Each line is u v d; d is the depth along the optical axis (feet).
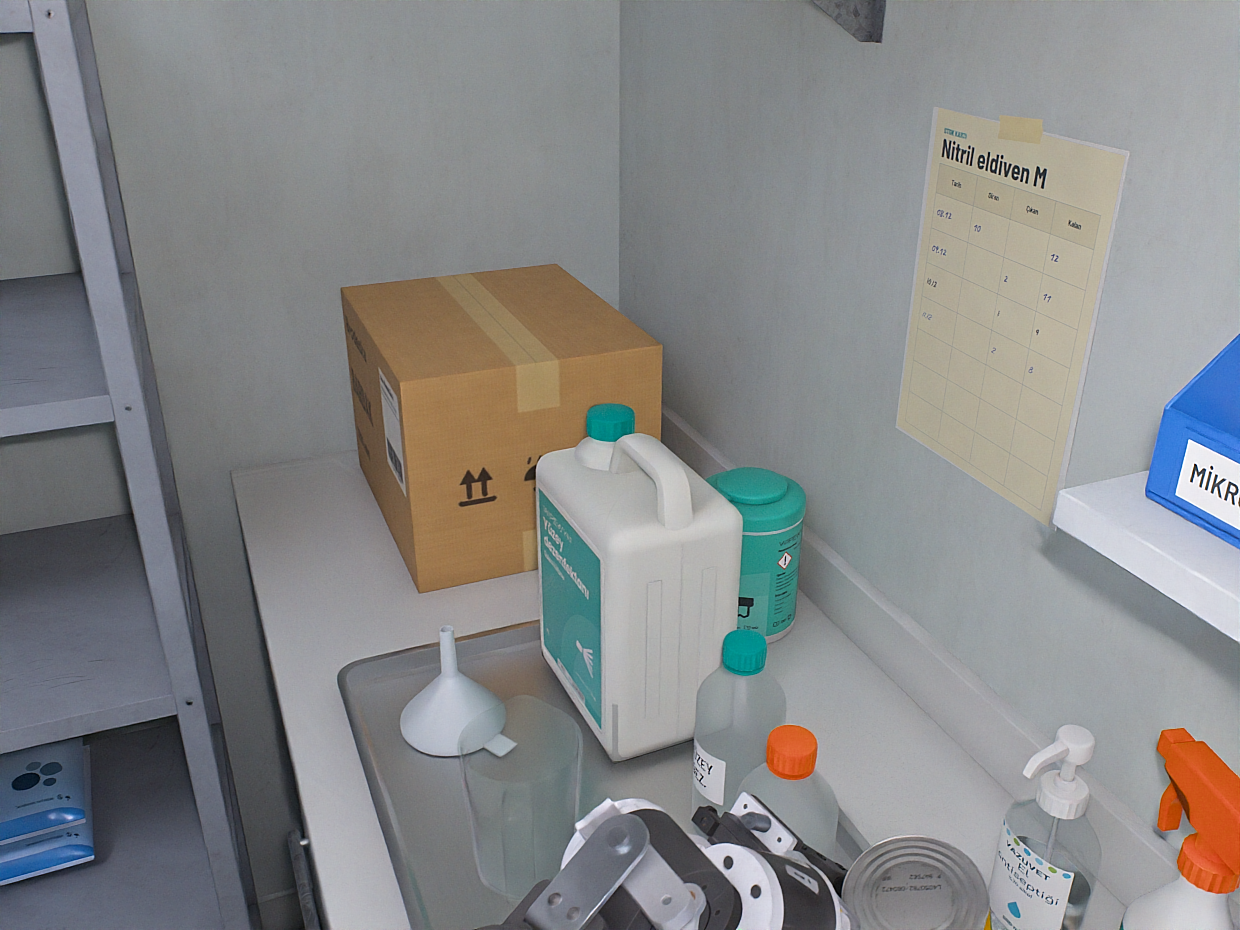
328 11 4.528
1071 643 2.950
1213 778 2.085
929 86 3.111
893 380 3.507
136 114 4.411
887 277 3.446
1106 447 2.721
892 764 3.321
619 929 1.433
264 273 4.856
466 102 4.891
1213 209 2.329
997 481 3.116
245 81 4.515
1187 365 2.458
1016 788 3.167
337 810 3.142
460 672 3.714
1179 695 2.633
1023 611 3.109
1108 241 2.604
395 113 4.794
